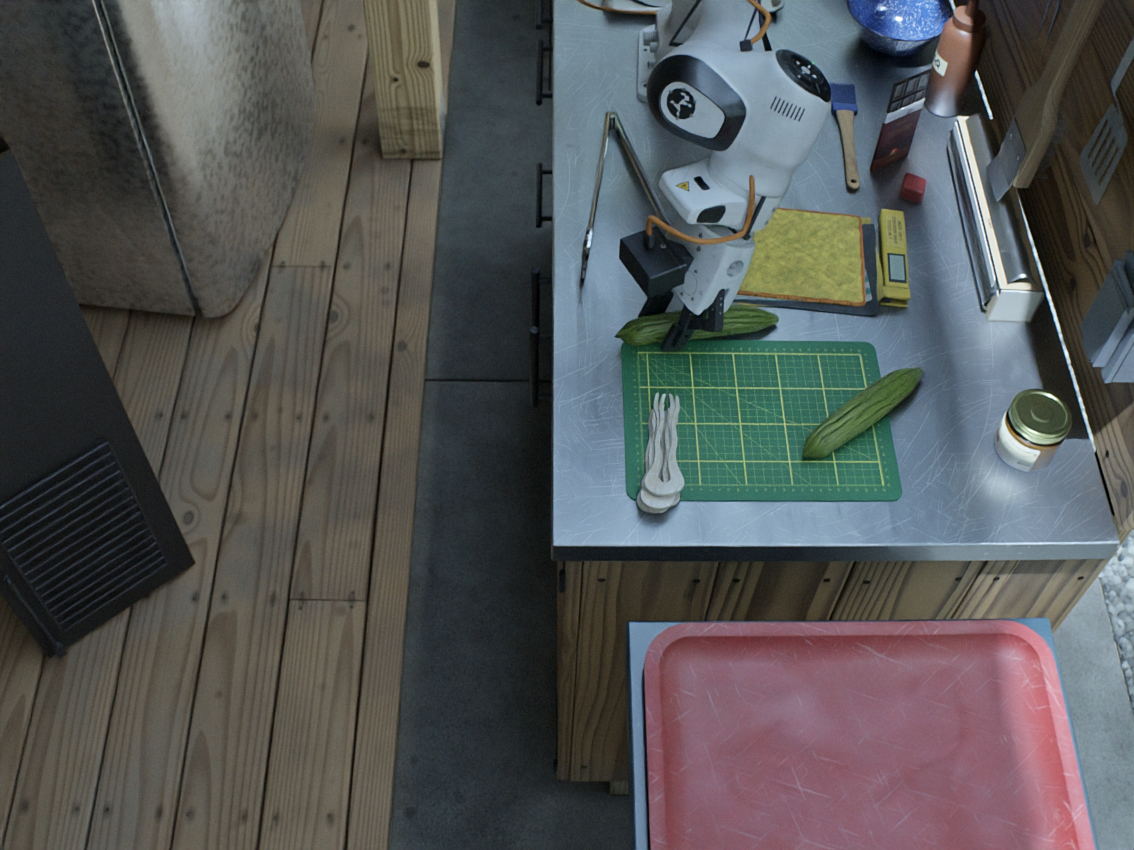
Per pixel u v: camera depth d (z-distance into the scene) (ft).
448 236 9.154
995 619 4.085
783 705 3.894
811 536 4.280
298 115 9.158
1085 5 4.168
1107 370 4.002
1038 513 4.333
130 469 6.487
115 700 6.974
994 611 4.787
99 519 6.516
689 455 4.472
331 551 7.577
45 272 5.260
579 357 4.747
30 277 5.220
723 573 4.521
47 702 6.954
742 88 4.011
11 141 7.357
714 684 3.938
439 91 9.337
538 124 9.895
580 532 4.289
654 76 4.120
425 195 9.412
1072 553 4.310
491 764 6.775
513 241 9.126
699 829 3.655
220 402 8.248
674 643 3.976
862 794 3.716
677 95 4.067
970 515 4.329
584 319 4.859
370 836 6.528
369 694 7.021
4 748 6.779
